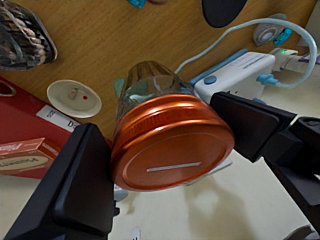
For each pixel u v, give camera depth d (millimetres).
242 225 213
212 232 227
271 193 221
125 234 300
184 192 294
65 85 202
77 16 153
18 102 173
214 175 286
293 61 266
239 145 59
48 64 178
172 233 255
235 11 157
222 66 260
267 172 242
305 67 249
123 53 199
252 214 216
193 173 72
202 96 247
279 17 211
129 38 187
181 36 209
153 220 289
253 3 208
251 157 54
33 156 208
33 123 189
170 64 240
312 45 161
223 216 233
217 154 59
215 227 229
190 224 250
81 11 151
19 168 221
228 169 279
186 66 255
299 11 248
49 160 228
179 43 217
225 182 266
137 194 354
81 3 146
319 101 275
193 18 195
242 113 52
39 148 202
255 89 251
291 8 237
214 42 234
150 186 69
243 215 221
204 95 235
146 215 304
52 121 207
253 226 206
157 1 167
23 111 173
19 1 131
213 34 225
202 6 144
